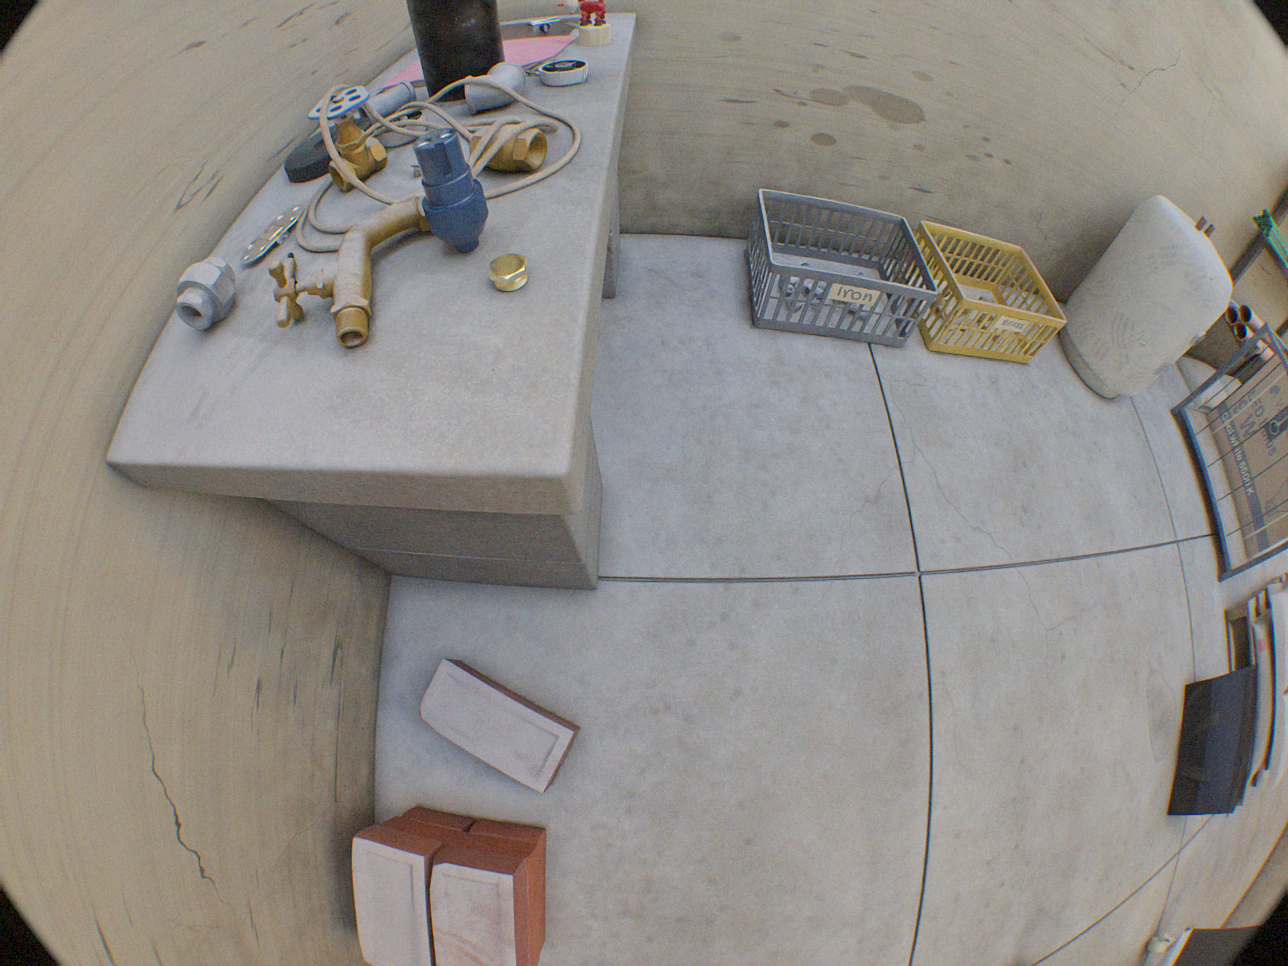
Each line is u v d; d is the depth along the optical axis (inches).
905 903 21.07
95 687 6.81
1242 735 12.85
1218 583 29.46
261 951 8.53
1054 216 35.87
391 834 18.32
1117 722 25.01
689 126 35.29
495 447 8.80
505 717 25.43
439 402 9.23
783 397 38.58
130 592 9.52
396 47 21.36
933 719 27.46
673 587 31.89
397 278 10.91
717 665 29.65
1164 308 26.13
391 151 14.44
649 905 22.31
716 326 41.72
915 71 26.52
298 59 13.32
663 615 31.07
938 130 31.37
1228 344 40.66
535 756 24.48
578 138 13.62
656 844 24.37
